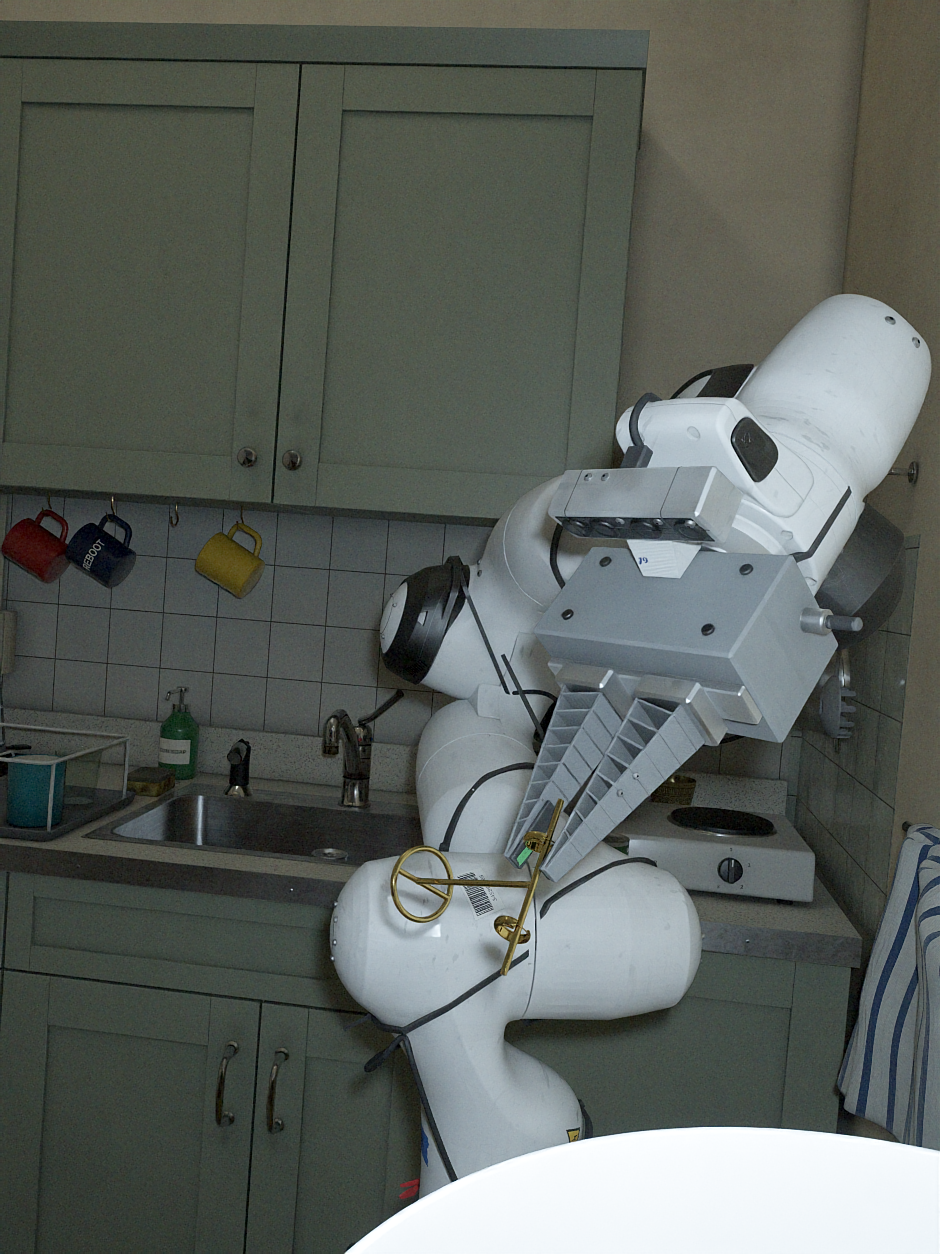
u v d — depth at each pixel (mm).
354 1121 1515
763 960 1431
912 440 1413
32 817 1601
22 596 2173
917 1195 286
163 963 1533
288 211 1756
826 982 1422
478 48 1697
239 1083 1525
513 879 728
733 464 497
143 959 1536
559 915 716
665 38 1985
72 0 2118
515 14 2016
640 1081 1465
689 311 1997
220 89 1763
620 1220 281
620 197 1692
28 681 2178
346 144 1749
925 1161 286
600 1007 727
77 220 1808
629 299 2009
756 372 588
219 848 1575
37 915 1562
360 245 1752
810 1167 290
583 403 1710
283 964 1520
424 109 1724
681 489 472
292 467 1739
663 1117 1463
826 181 1960
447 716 966
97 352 1812
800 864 1506
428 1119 699
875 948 1073
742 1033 1446
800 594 487
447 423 1746
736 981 1437
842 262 1961
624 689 520
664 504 474
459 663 968
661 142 1992
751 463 502
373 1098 1511
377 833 1878
